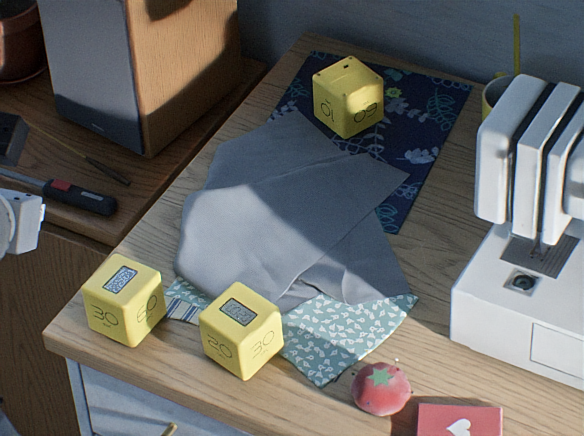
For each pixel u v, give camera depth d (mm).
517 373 1836
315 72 2220
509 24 2160
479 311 1810
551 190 1686
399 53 2287
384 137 2121
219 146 2112
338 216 2017
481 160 1708
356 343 1876
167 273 1968
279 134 2132
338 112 2097
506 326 1803
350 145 2113
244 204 2016
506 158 1693
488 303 1794
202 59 2246
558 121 1690
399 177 2065
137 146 2230
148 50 2137
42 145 2279
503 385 1825
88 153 2264
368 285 1937
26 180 2209
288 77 2219
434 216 2018
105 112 2230
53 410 2476
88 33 2148
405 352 1865
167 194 2065
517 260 1835
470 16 2184
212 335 1825
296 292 1934
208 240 1983
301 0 2316
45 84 2373
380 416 1801
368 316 1904
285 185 2043
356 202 2033
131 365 1868
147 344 1889
